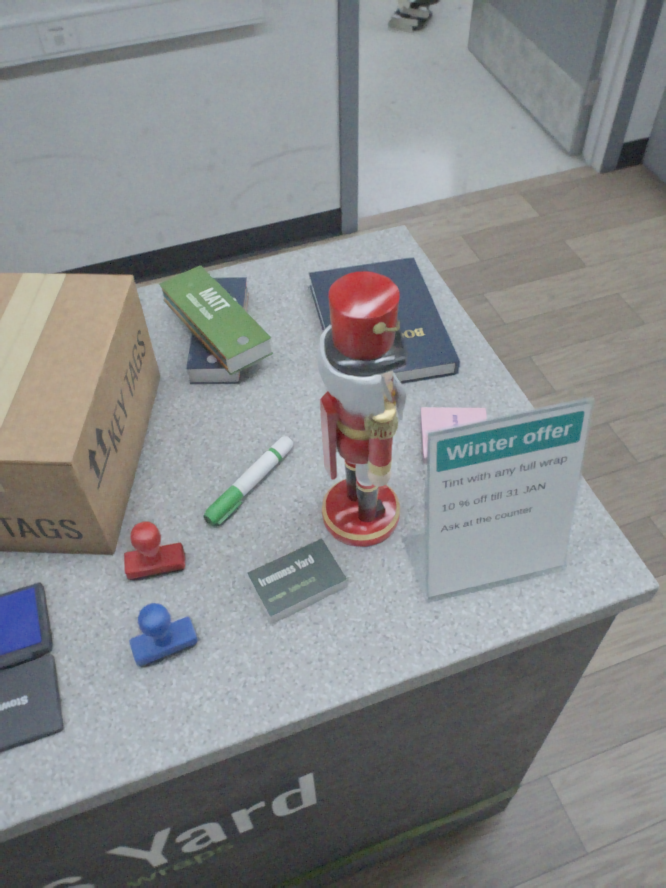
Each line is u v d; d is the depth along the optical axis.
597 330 2.346
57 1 1.864
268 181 2.424
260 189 2.435
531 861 1.447
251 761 0.773
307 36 2.134
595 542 0.812
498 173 2.887
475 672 0.811
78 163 2.172
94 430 0.742
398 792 1.071
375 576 0.791
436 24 3.691
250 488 0.850
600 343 2.311
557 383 2.211
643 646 1.709
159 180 2.294
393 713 0.816
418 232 2.668
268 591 0.766
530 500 0.717
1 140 2.055
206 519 0.828
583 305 2.418
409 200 2.788
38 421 0.719
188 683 0.723
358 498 0.784
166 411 0.937
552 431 0.669
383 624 0.757
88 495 0.732
